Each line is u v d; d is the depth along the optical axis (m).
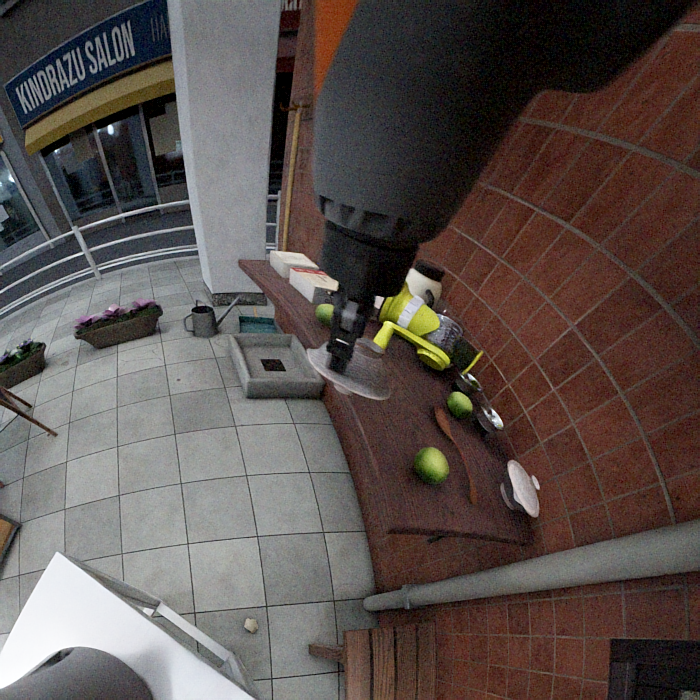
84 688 0.293
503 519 0.215
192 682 0.362
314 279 0.205
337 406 0.870
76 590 0.393
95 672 0.328
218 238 0.434
